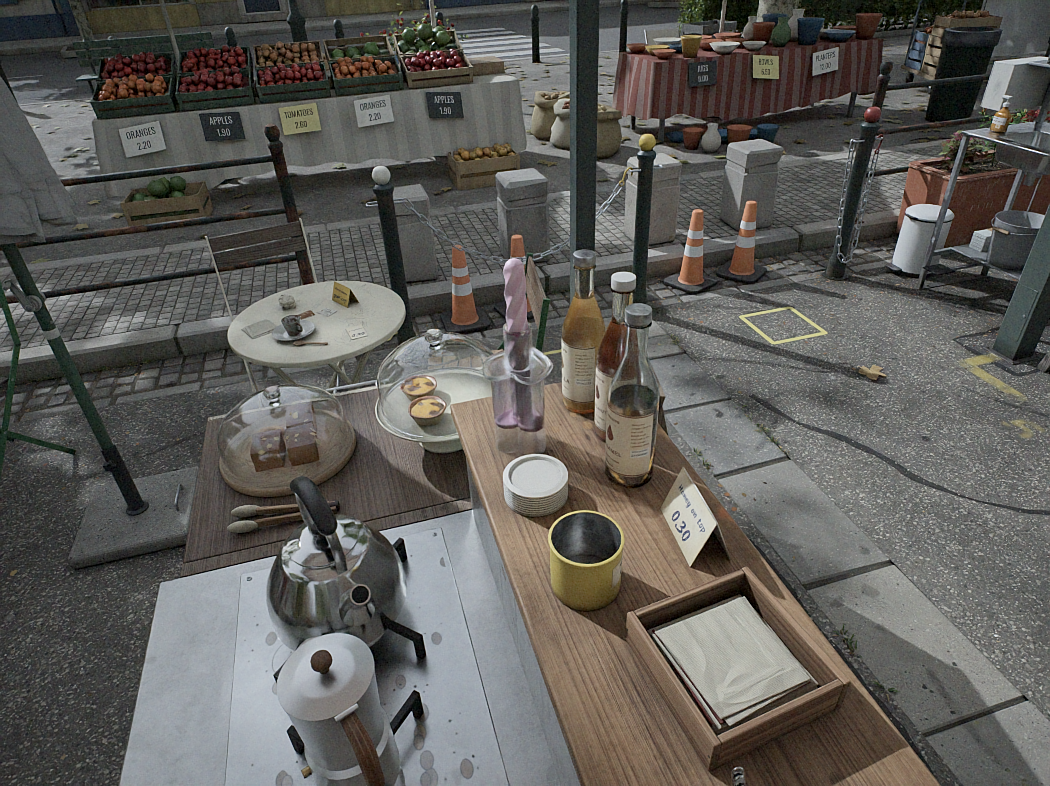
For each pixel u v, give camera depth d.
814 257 4.308
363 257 4.320
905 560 2.240
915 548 2.281
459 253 3.517
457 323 3.709
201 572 1.130
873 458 2.671
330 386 2.715
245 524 1.188
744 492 2.545
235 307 3.791
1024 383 3.053
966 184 3.964
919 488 2.520
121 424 3.089
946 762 1.701
